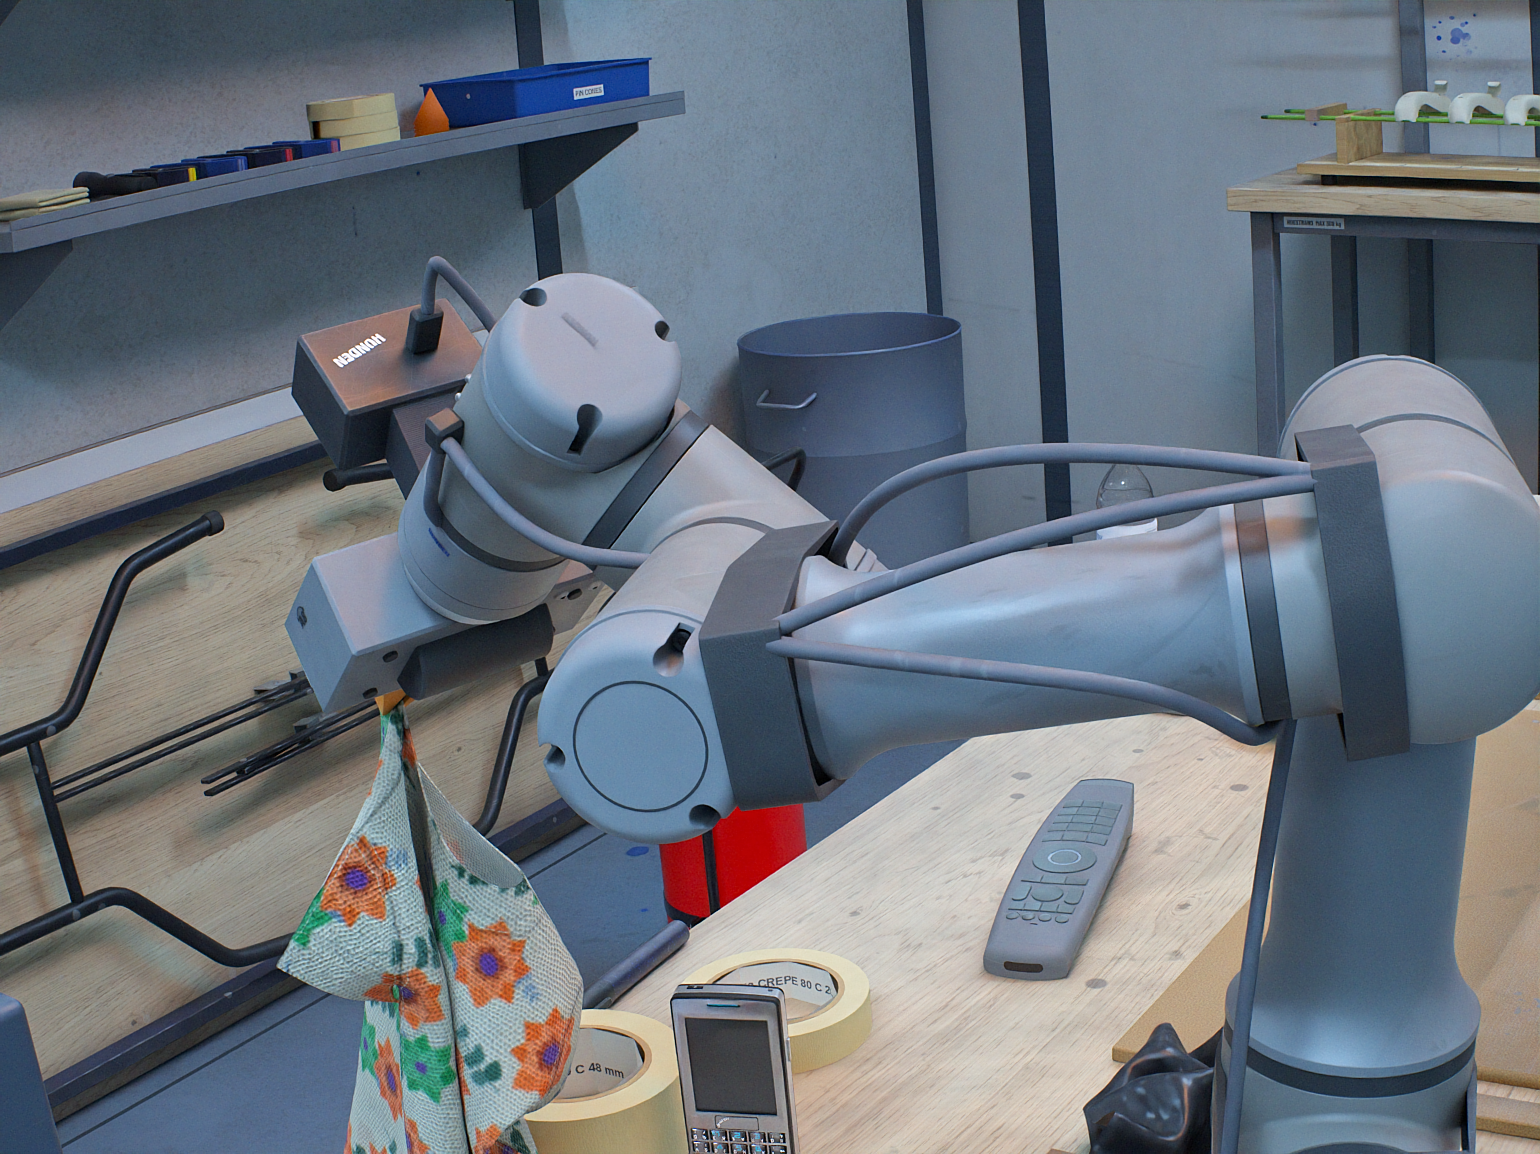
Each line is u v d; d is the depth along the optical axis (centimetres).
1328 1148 65.4
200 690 278.9
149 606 272.4
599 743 56.9
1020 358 447.1
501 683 327.4
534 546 71.7
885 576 54.5
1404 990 66.7
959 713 57.5
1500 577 52.5
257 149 275.0
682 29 369.8
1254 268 356.4
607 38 352.9
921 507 371.1
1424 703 53.9
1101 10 414.1
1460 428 58.2
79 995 258.9
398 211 316.4
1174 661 55.8
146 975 268.3
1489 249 383.4
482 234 332.7
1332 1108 66.8
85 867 261.3
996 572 57.6
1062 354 440.9
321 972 86.2
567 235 350.0
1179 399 429.1
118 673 267.6
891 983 123.8
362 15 304.9
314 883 293.9
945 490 374.2
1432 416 59.3
